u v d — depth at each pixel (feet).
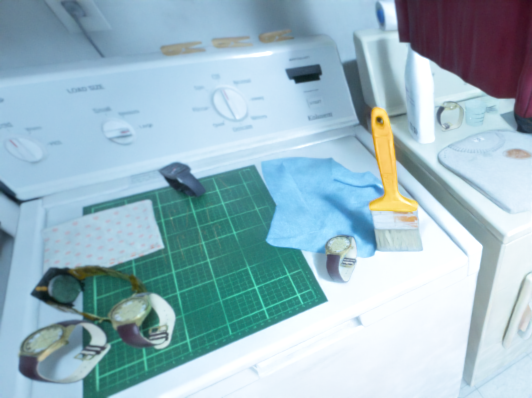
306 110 2.433
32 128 1.764
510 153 2.368
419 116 2.360
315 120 2.501
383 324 1.858
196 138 2.167
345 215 1.951
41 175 1.872
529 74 1.009
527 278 2.529
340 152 2.392
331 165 2.269
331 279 1.646
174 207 1.900
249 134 2.317
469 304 2.352
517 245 2.122
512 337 3.299
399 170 2.296
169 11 2.172
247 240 1.768
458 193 2.200
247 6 2.363
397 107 2.798
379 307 1.701
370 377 2.265
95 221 1.764
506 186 2.149
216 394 1.447
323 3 2.591
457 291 2.097
